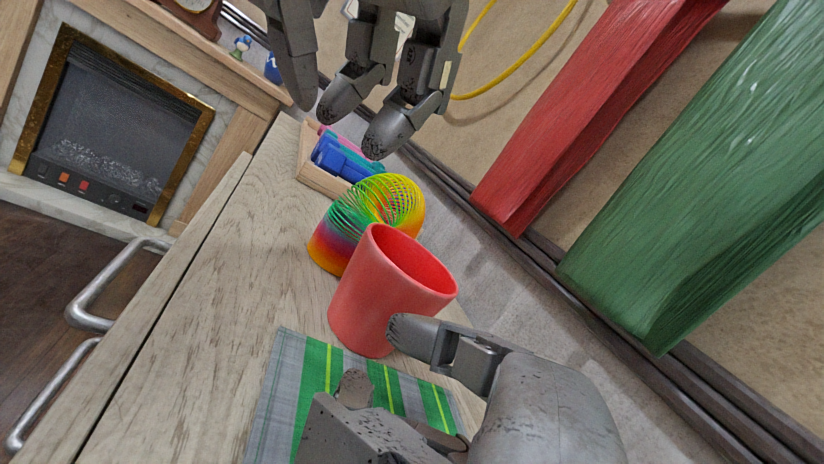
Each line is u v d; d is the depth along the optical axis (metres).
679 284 0.290
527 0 0.951
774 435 0.246
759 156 0.267
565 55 0.689
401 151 1.160
